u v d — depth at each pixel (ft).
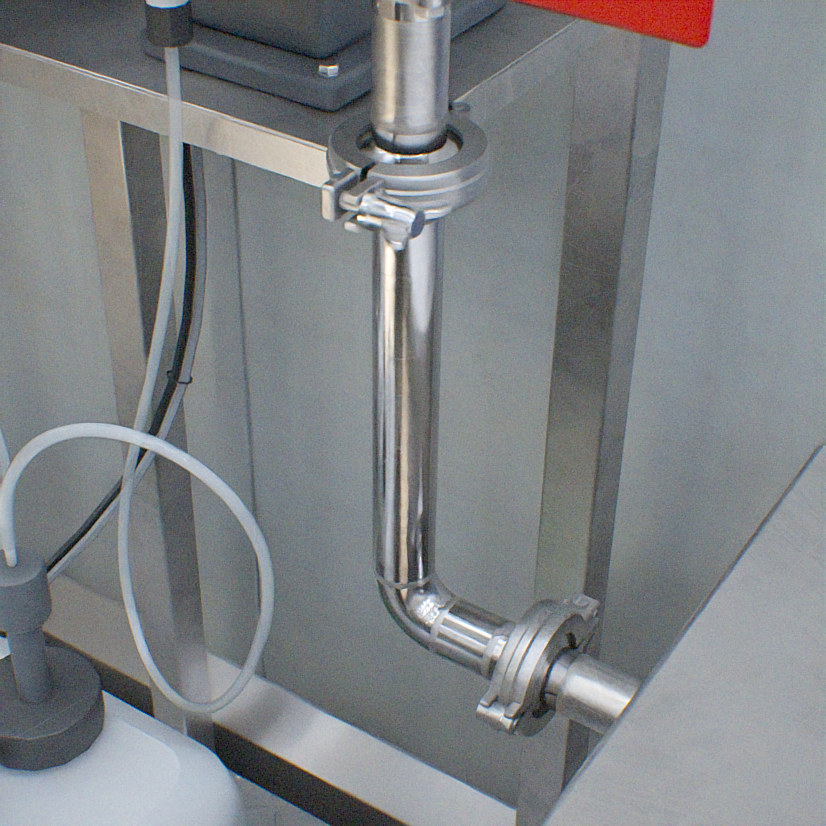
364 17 2.277
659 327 3.542
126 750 2.400
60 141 4.380
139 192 3.756
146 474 4.256
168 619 4.559
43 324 4.859
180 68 2.330
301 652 4.964
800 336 3.345
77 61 2.345
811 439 3.462
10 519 5.557
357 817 4.954
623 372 3.251
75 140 4.342
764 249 3.288
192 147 3.690
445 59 1.890
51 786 2.340
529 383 3.848
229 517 4.819
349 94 2.221
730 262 3.351
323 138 2.150
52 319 4.820
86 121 3.677
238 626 5.090
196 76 2.308
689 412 3.615
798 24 2.999
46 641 5.510
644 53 2.776
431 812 4.808
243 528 4.807
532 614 2.291
